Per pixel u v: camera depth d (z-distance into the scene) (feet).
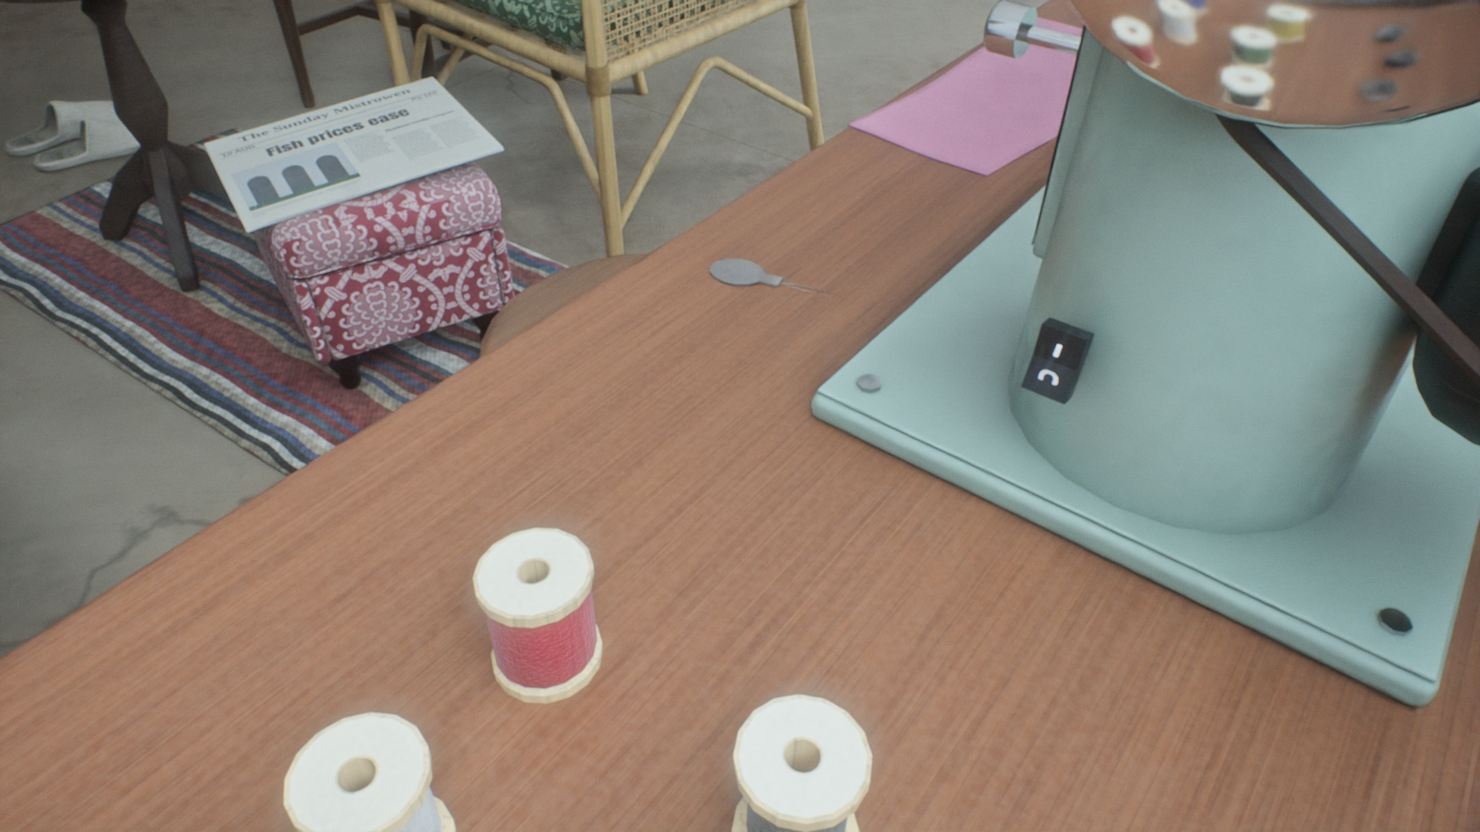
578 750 0.750
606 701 0.782
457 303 4.897
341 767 0.624
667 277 1.255
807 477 0.978
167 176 5.519
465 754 0.747
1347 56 0.518
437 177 4.636
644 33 5.108
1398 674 0.773
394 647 0.819
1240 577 0.837
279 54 8.337
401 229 4.492
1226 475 0.836
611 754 0.748
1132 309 0.801
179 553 0.893
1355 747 0.758
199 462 4.560
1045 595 0.870
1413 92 0.513
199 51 8.387
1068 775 0.740
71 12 9.121
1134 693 0.795
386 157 4.671
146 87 5.312
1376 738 0.764
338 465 0.983
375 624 0.837
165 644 0.818
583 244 6.084
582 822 0.707
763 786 0.618
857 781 0.621
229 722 0.764
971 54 1.844
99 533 4.215
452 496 0.952
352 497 0.950
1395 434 0.980
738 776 0.623
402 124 4.912
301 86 7.408
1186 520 0.874
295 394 4.914
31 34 8.678
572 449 1.005
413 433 1.021
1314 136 0.658
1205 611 0.859
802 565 0.891
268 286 5.643
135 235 6.051
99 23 5.066
